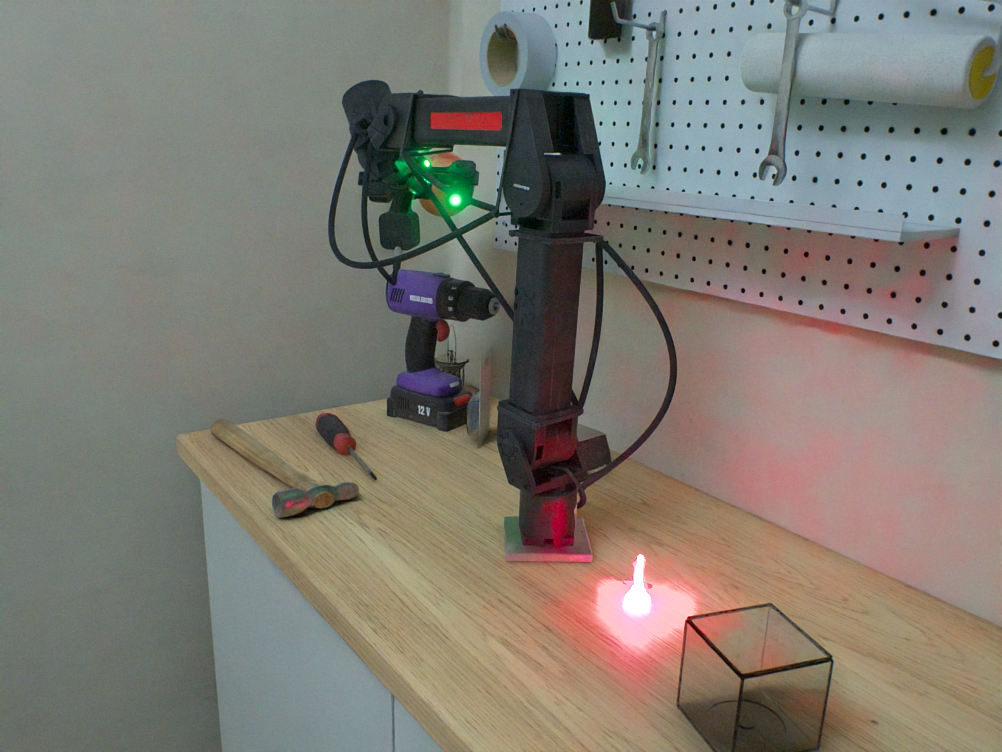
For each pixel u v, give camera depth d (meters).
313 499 0.973
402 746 0.768
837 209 0.739
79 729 1.287
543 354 0.846
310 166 1.291
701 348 1.046
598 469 1.098
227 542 1.149
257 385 1.325
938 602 0.821
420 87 1.366
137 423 1.232
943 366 0.800
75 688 1.269
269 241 1.282
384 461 1.135
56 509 1.193
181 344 1.242
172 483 1.283
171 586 1.320
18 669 1.213
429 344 1.275
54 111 1.077
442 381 1.271
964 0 0.719
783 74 0.801
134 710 1.332
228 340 1.282
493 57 1.210
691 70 0.973
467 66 1.370
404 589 0.821
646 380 1.132
